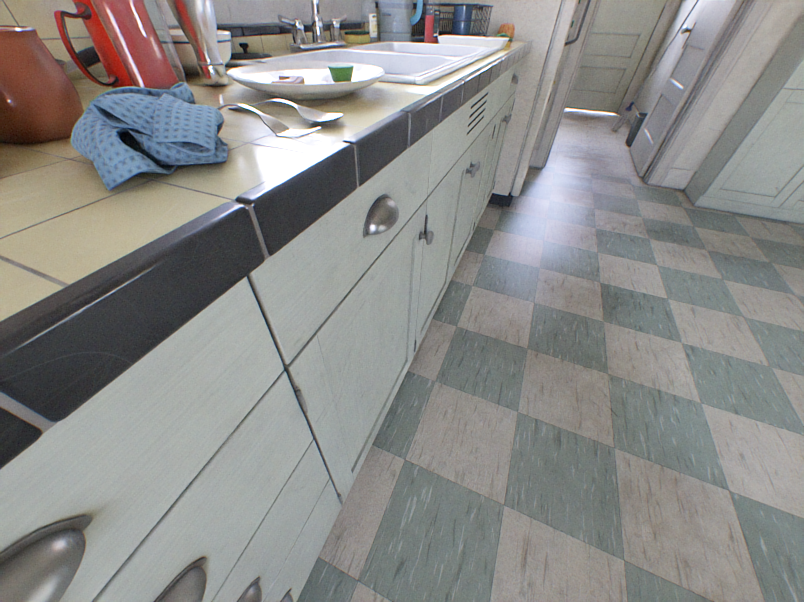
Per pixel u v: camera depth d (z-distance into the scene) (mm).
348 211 388
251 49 860
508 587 749
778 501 894
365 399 724
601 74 4160
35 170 259
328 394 494
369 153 349
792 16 1800
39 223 198
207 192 235
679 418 1072
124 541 225
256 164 279
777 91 1786
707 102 2132
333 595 734
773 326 1402
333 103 464
